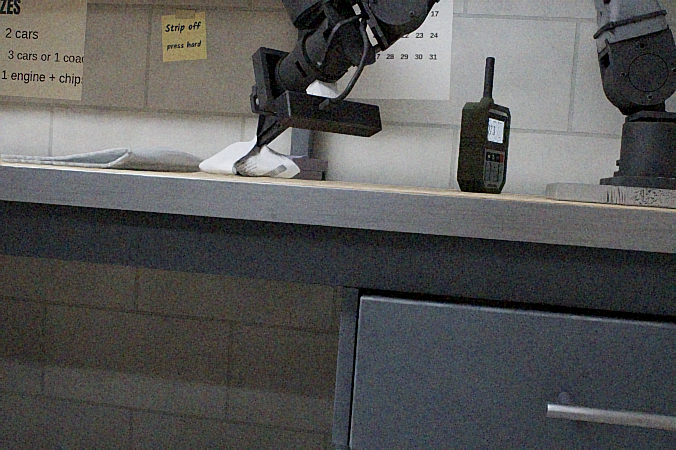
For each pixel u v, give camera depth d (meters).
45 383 1.405
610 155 1.206
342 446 0.638
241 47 1.297
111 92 1.343
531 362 0.565
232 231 0.615
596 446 0.561
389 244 0.594
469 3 1.227
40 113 1.369
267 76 0.759
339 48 0.698
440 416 0.580
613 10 0.656
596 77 1.201
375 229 0.558
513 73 1.223
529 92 1.221
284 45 1.284
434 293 0.591
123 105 1.341
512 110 1.227
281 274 0.611
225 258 0.618
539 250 0.575
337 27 0.692
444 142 1.250
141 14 1.324
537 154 1.225
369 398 0.588
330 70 0.727
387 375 0.584
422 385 0.580
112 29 1.335
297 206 0.566
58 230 0.642
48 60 1.358
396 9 0.697
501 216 0.541
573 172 1.218
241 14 1.293
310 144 1.239
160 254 0.627
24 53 1.366
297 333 1.315
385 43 0.731
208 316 1.341
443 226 0.549
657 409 0.552
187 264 0.624
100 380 1.386
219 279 1.332
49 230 0.643
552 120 1.218
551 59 1.211
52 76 1.359
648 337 0.549
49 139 1.370
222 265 0.619
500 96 1.229
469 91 1.237
